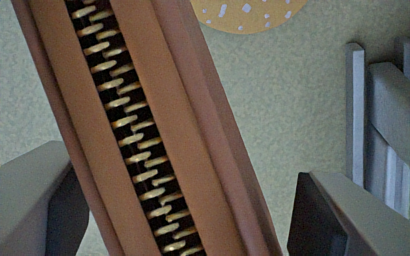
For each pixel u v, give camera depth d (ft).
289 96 1.112
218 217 0.295
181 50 0.296
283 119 1.128
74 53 0.291
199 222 0.296
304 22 1.063
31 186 0.286
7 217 0.240
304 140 1.151
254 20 0.999
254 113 1.116
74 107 0.294
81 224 0.365
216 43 1.057
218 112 0.315
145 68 0.290
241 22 0.998
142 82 0.292
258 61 1.079
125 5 0.289
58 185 0.314
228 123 0.348
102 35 0.293
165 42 0.294
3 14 0.989
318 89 1.115
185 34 0.296
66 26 0.291
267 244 0.318
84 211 0.372
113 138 0.294
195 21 0.455
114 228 0.300
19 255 0.240
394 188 1.083
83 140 0.296
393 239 0.273
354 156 1.132
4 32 1.001
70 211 0.316
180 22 0.295
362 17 1.073
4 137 1.070
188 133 0.292
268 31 1.061
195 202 0.294
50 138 1.083
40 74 0.299
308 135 1.148
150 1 0.294
